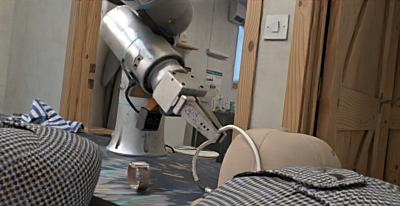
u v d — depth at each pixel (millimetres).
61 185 351
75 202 371
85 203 393
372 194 262
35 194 333
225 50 4373
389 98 2826
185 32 3540
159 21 704
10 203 322
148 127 693
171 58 673
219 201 329
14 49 2215
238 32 4589
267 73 1264
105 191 546
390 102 1898
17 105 2157
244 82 1294
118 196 528
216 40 4187
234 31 4507
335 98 1300
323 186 275
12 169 322
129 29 698
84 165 381
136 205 496
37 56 2070
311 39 1183
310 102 1216
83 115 1919
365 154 1813
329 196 265
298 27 1194
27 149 342
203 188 601
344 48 1333
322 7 1213
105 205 480
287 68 1224
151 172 713
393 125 2798
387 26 1949
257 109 1277
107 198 512
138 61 662
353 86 1569
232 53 4518
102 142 1030
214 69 4210
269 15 1264
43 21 2057
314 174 306
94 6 1911
